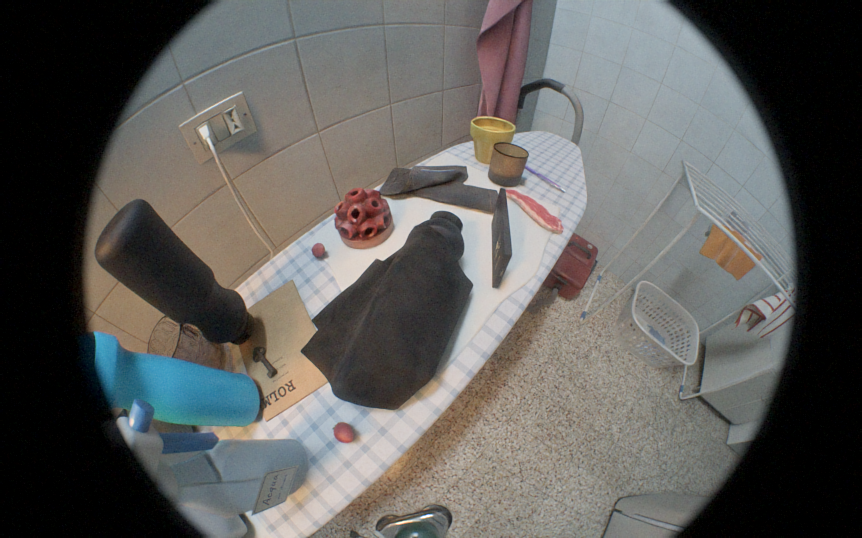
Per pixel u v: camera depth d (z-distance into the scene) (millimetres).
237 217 364
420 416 239
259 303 310
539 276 350
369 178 595
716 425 720
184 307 152
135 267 97
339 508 169
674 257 1011
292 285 330
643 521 412
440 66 507
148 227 105
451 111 661
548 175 521
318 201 511
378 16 302
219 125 239
